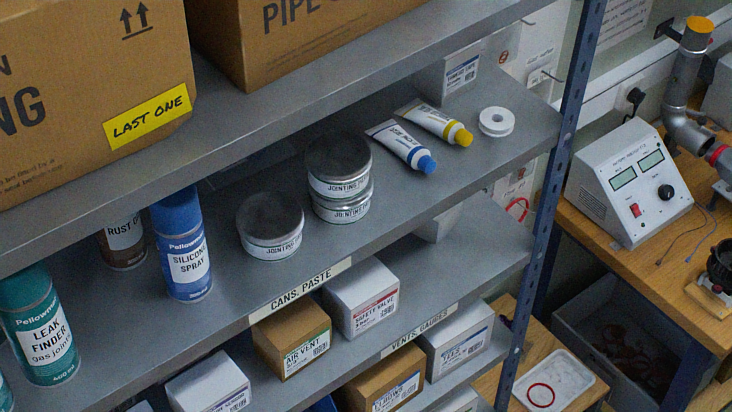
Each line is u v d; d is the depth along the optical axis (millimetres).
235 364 1403
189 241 1120
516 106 1460
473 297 1596
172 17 888
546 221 1584
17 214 910
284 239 1216
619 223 2270
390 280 1479
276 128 1012
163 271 1173
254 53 995
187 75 944
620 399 2707
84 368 1136
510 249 1636
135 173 949
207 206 1311
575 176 2323
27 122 862
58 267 1236
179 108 964
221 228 1286
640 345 2900
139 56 893
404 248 1633
